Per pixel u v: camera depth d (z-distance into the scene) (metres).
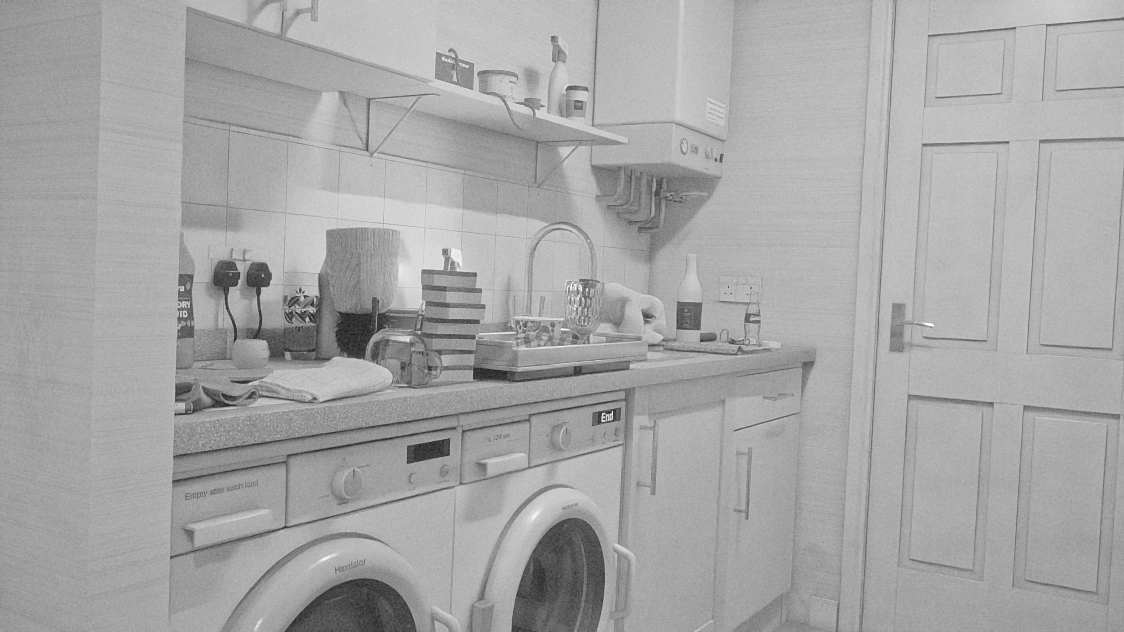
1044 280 2.849
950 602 2.985
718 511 2.645
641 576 2.281
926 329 3.022
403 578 1.511
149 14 1.059
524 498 1.871
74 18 1.039
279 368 1.822
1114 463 2.766
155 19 1.066
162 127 1.080
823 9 3.176
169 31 1.081
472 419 1.714
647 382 2.176
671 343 2.798
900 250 3.055
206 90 1.893
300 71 1.928
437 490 1.653
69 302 1.047
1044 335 2.850
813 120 3.196
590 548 2.050
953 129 2.971
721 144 3.276
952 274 2.981
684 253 3.440
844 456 3.151
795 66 3.226
